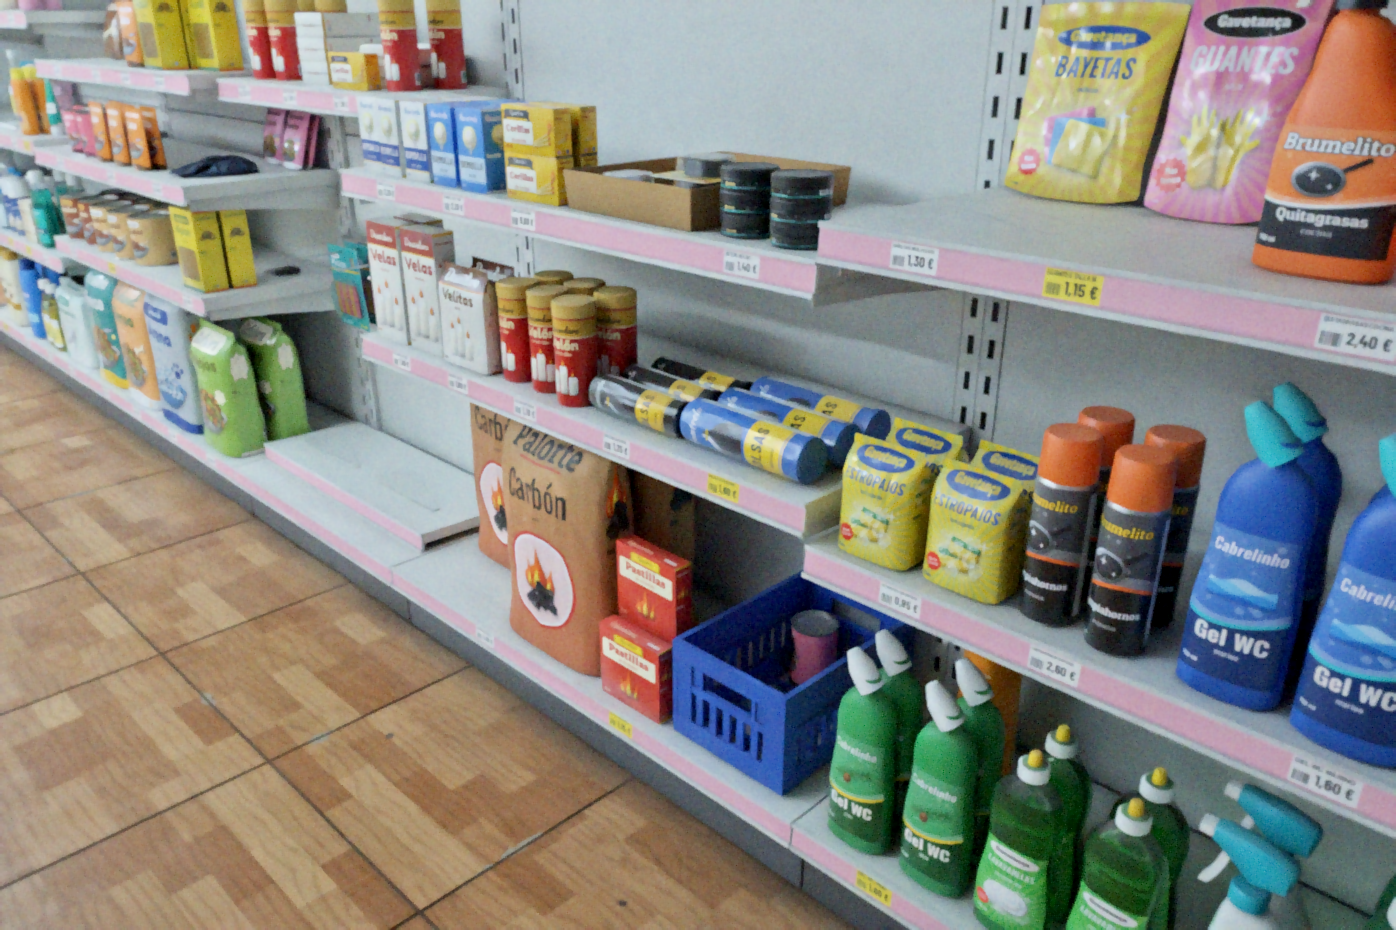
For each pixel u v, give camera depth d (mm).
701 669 1487
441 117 1537
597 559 1629
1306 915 1259
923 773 1243
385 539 2153
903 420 1235
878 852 1342
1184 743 964
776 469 1272
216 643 2055
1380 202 815
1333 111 819
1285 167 854
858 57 1419
